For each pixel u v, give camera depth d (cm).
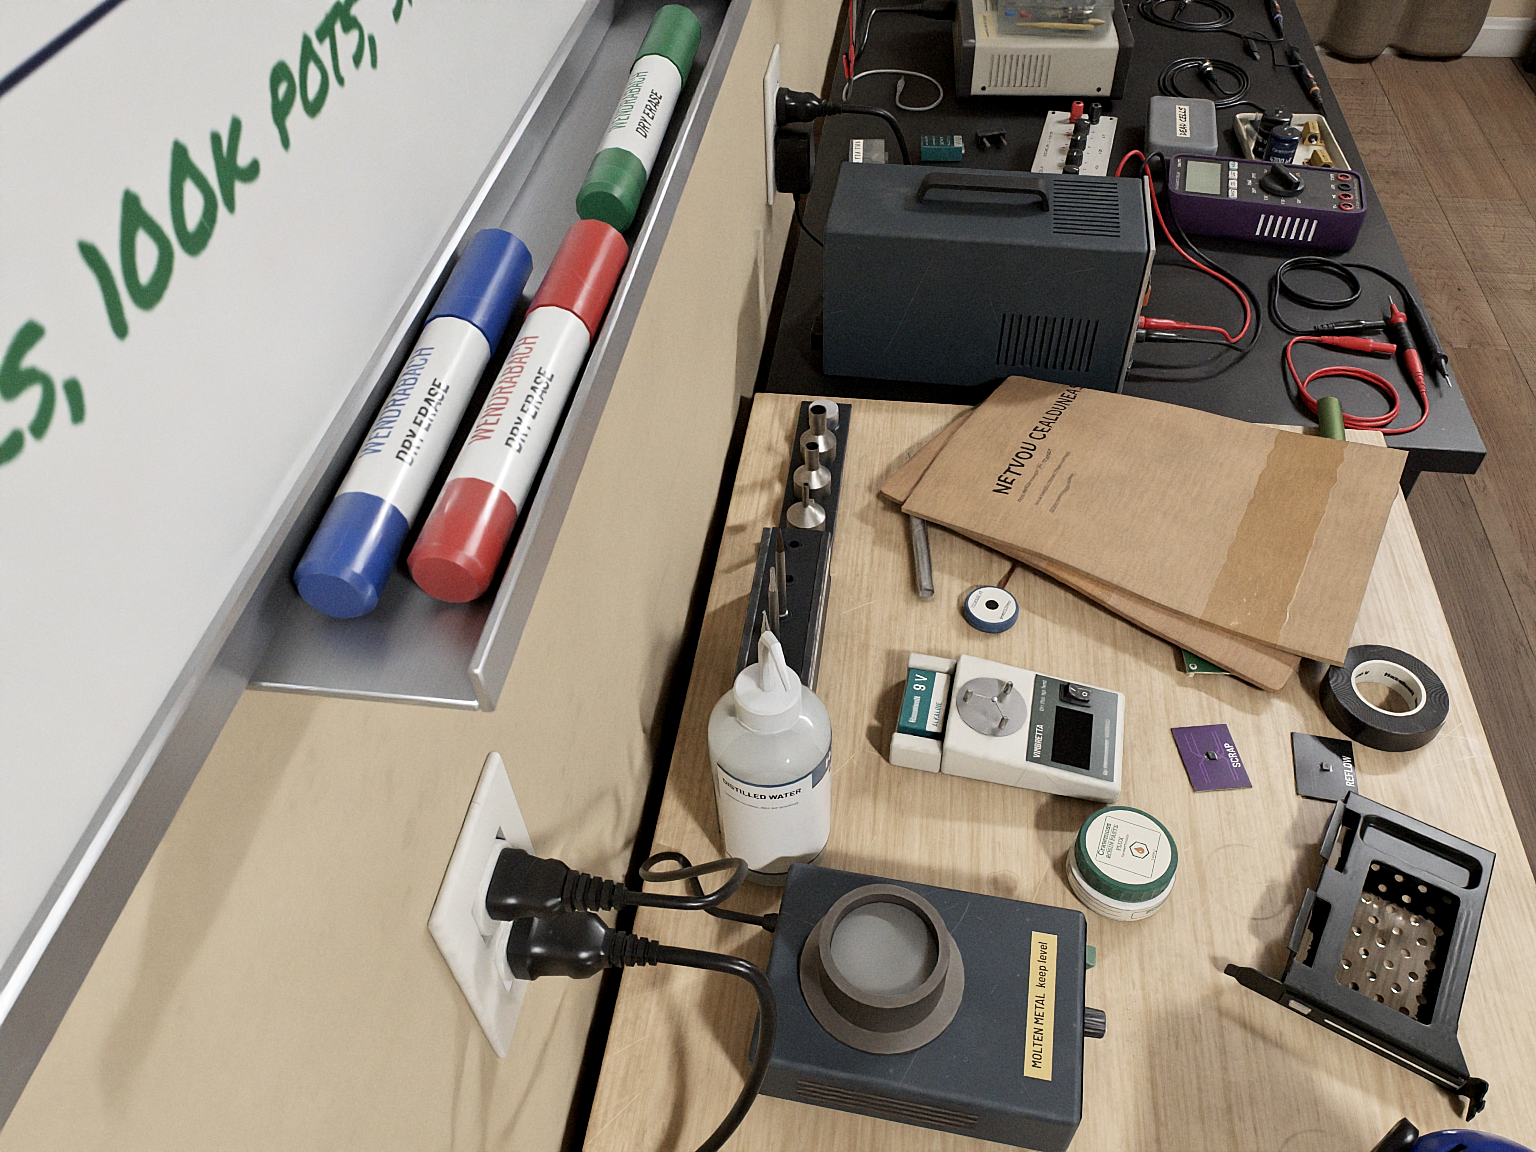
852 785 68.6
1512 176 276.9
